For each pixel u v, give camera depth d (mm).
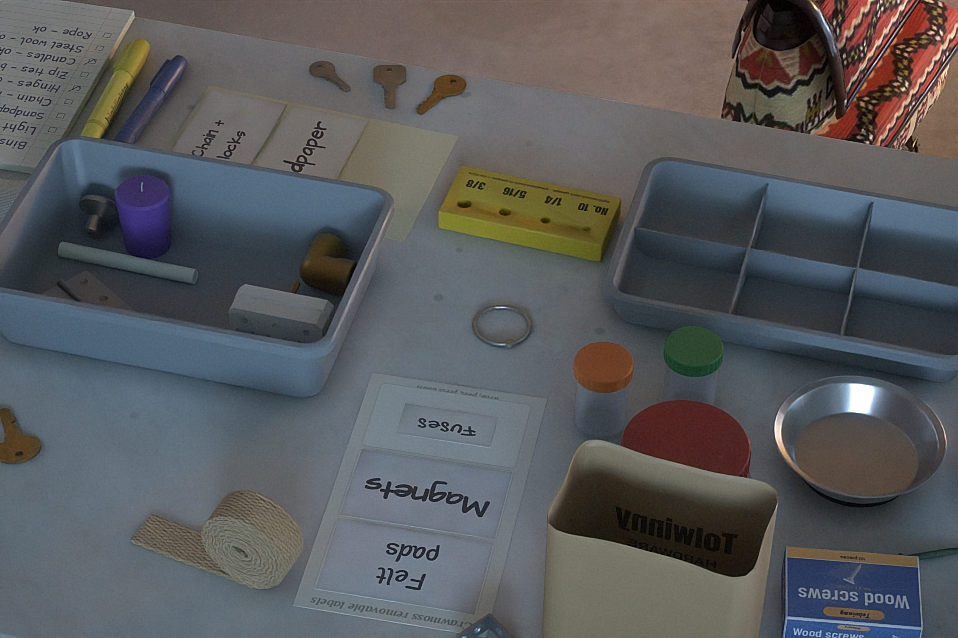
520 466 1472
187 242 1625
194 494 1452
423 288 1596
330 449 1482
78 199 1642
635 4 3128
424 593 1393
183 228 1632
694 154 1708
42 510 1441
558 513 1266
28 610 1382
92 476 1463
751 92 2529
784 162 1702
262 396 1517
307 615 1381
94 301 1576
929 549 1424
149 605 1386
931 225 1624
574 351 1551
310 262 1576
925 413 1471
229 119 1731
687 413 1377
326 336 1472
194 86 1763
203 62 1785
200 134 1717
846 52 2524
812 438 1479
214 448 1482
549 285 1600
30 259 1586
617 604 1256
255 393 1519
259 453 1479
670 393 1491
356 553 1416
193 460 1474
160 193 1589
